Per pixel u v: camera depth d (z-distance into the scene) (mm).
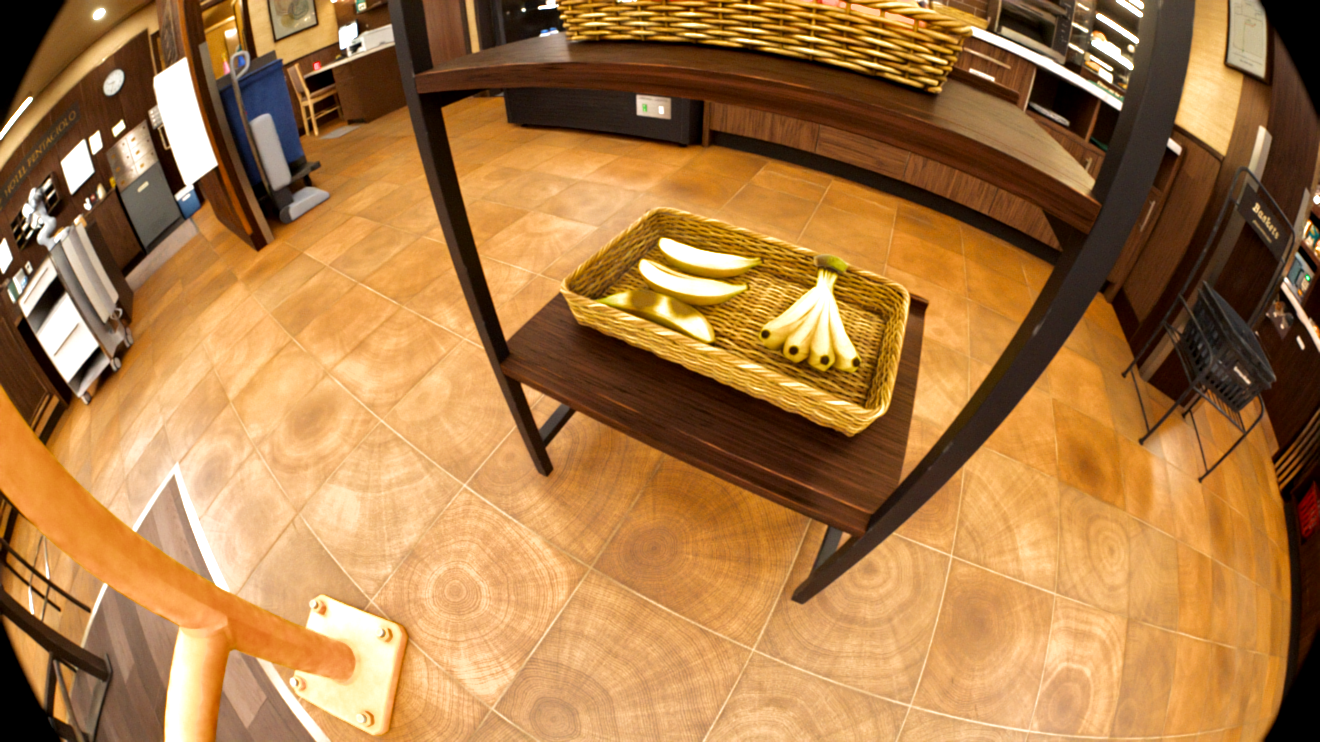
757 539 772
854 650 619
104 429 803
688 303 663
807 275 697
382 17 2842
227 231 1898
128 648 339
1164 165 823
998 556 702
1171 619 451
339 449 877
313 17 2742
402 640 596
